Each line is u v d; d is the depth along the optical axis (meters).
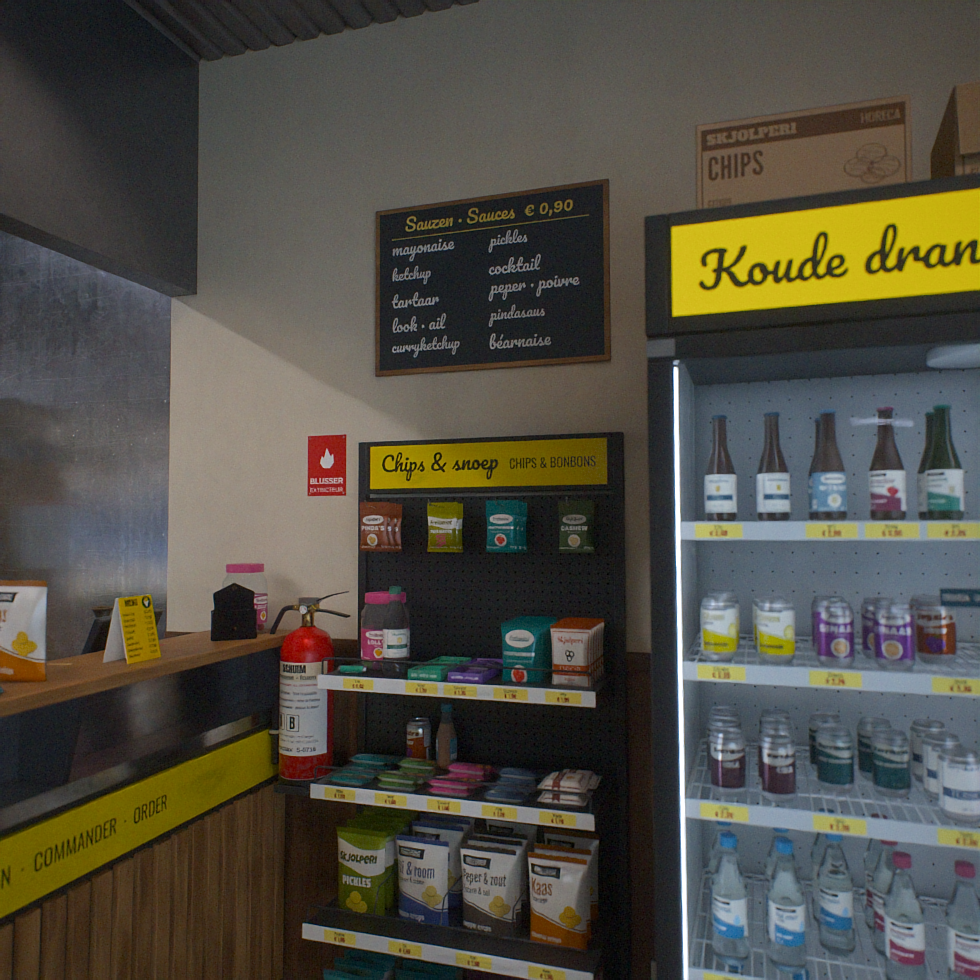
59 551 2.684
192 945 1.969
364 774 2.025
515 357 2.192
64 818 1.619
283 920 2.340
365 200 2.376
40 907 1.583
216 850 2.059
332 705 2.239
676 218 1.433
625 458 2.099
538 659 1.919
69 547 2.671
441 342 2.263
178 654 1.933
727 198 1.579
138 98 2.328
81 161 2.126
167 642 2.137
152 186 2.373
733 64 2.056
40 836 1.566
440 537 2.109
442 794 1.897
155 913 1.859
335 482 2.365
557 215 2.171
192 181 2.542
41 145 2.009
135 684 1.968
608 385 2.121
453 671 1.968
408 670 1.967
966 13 1.893
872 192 1.333
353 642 2.312
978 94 1.452
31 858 1.546
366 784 1.976
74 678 1.634
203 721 2.132
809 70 1.997
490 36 2.272
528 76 2.231
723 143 1.587
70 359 2.705
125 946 1.765
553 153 2.198
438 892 1.906
